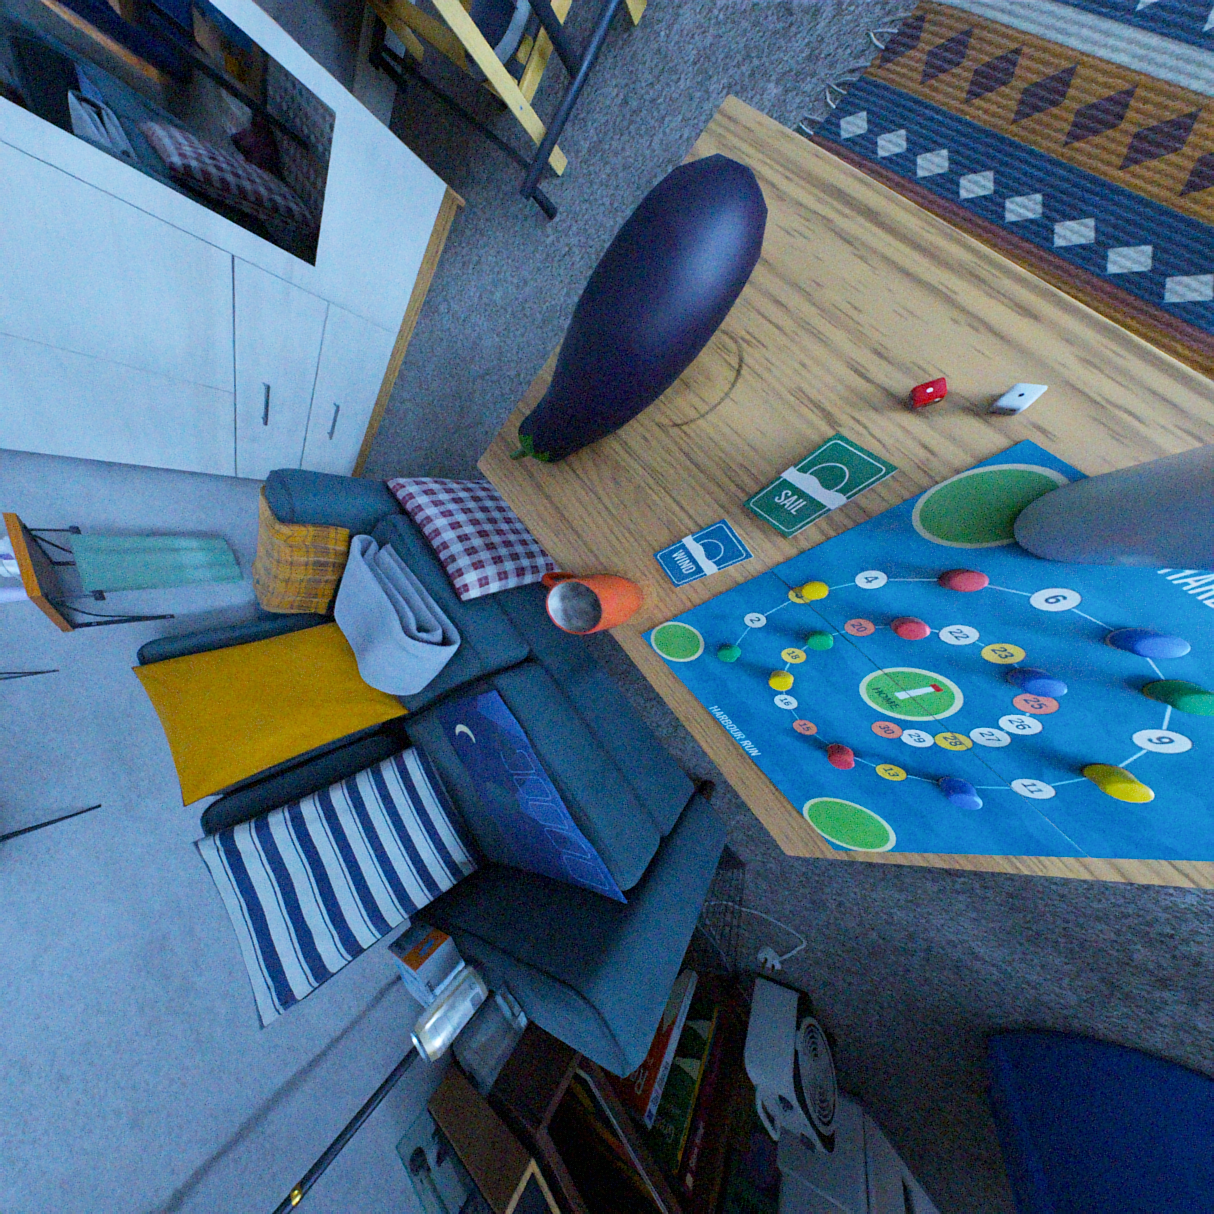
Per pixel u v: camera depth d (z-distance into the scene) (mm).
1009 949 608
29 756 727
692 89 578
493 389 1014
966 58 415
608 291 219
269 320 958
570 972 459
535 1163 555
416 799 771
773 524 286
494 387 1010
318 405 1233
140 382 968
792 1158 801
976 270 202
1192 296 370
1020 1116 546
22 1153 512
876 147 473
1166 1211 420
